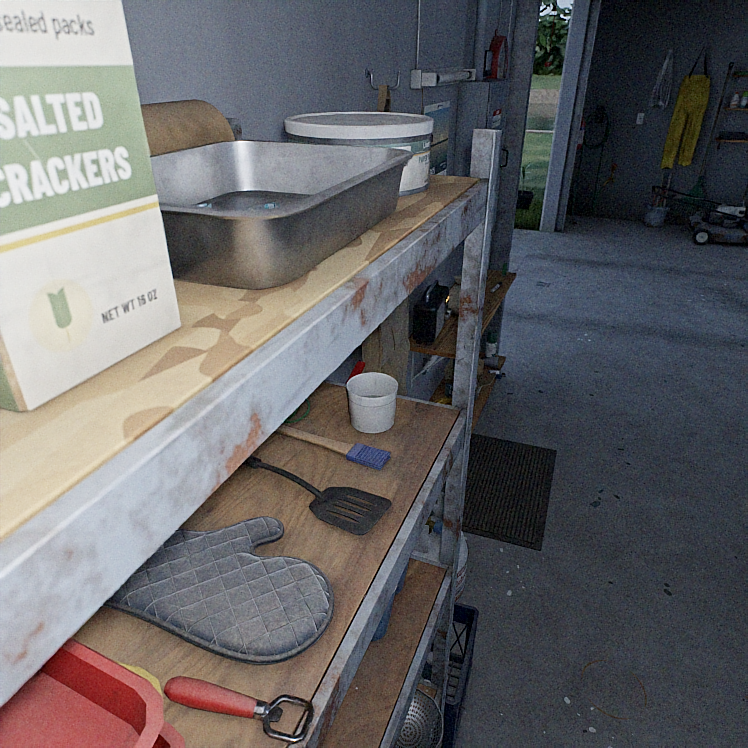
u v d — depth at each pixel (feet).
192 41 2.773
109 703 1.415
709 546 8.003
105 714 1.425
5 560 0.643
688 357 12.984
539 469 9.424
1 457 0.795
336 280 1.421
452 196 2.268
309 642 1.886
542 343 13.610
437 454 2.869
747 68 20.263
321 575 2.125
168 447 0.844
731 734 5.815
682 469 9.479
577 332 14.152
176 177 1.947
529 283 17.194
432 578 3.761
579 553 7.875
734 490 9.030
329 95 4.091
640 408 11.109
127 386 0.965
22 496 0.725
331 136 2.121
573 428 10.508
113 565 0.784
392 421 3.060
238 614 1.939
